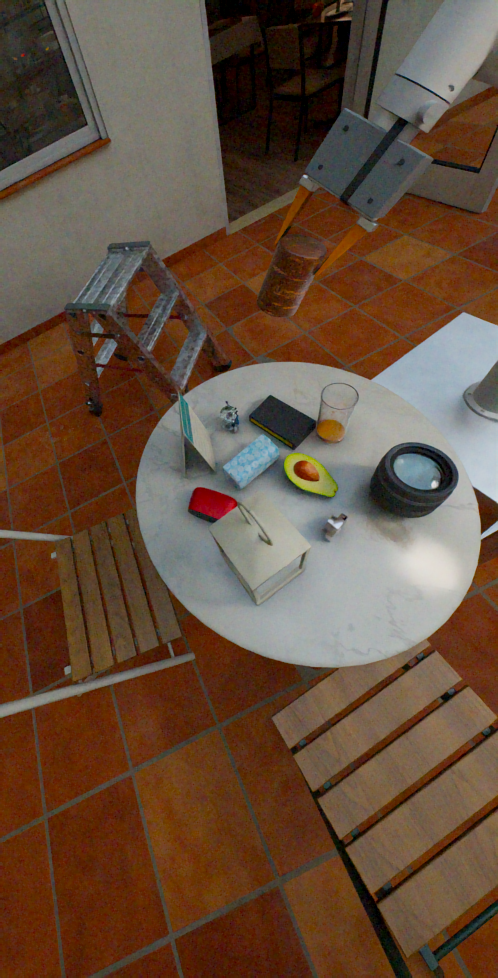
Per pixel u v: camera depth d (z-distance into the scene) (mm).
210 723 1076
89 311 1267
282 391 850
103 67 1738
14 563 1597
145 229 2383
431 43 363
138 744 1099
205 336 1678
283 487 715
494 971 721
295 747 928
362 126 428
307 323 1895
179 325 2211
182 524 735
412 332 1663
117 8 1616
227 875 897
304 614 583
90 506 1649
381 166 430
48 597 1458
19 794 1117
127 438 1817
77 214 2162
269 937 825
